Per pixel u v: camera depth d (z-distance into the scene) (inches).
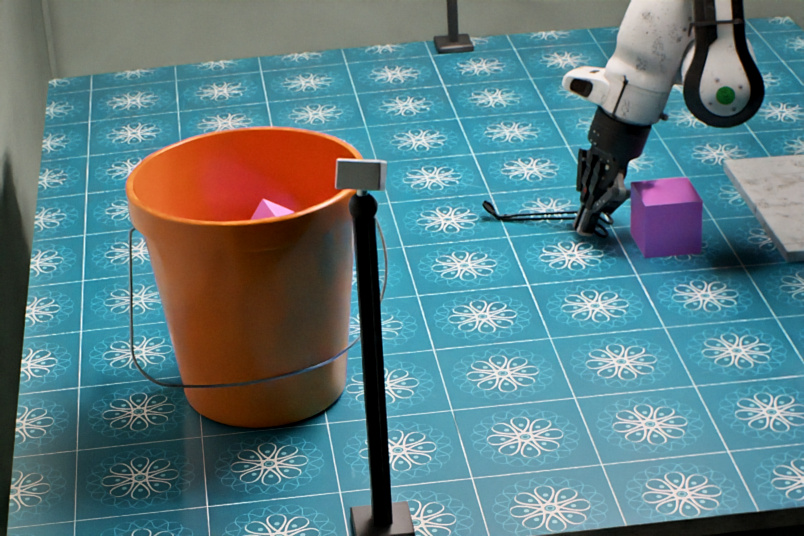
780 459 77.07
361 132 108.79
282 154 83.00
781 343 85.00
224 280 76.80
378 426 72.06
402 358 86.29
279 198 84.10
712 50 84.22
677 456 77.83
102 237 99.60
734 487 75.63
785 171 98.98
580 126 107.41
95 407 84.79
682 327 86.84
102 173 106.78
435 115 110.18
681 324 87.09
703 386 82.32
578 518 74.67
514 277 92.15
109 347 89.36
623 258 93.07
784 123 106.21
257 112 112.63
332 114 111.45
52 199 104.34
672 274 91.31
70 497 78.81
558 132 106.86
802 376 82.45
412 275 93.10
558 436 79.79
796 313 87.25
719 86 84.57
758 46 116.94
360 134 108.55
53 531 76.81
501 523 74.80
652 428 79.77
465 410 82.10
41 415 84.60
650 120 89.75
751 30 119.49
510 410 81.82
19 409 85.21
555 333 87.19
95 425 83.49
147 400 84.93
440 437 80.43
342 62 118.74
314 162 82.37
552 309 89.15
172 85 117.65
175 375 86.61
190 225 75.08
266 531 75.61
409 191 101.41
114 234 99.78
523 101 111.14
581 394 82.50
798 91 110.23
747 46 84.18
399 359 86.23
